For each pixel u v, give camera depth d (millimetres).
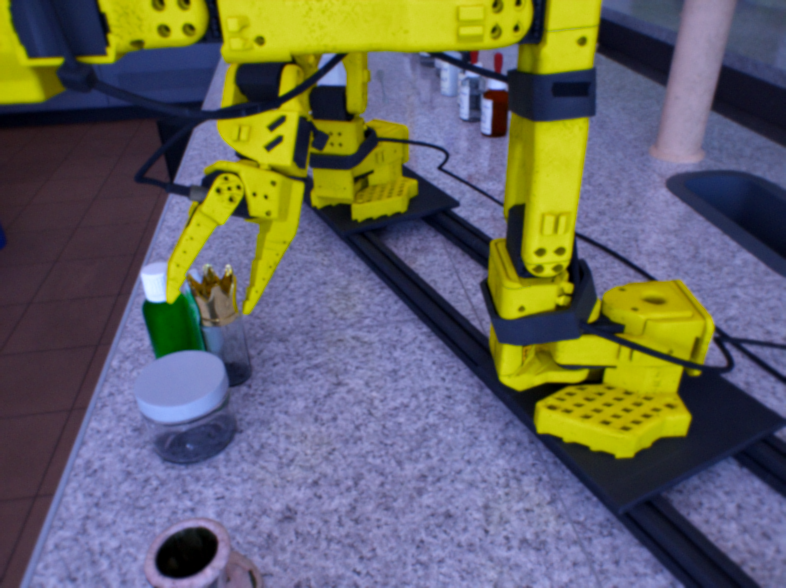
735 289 555
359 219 627
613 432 355
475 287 569
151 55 3769
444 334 496
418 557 340
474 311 537
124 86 3841
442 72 1079
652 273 581
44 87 277
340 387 459
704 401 398
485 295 368
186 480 389
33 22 243
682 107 779
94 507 374
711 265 590
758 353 479
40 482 1525
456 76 1076
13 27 244
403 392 452
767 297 543
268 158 426
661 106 1013
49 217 2802
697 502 366
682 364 338
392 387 457
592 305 352
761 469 375
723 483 377
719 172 770
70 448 1617
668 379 375
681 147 803
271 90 438
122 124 3929
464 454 401
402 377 466
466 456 400
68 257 2483
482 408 436
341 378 467
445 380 462
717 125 927
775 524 352
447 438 413
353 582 329
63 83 248
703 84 760
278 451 408
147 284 435
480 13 250
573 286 345
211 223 420
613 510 357
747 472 383
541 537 349
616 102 1038
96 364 1907
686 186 757
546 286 331
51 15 231
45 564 343
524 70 305
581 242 635
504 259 351
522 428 419
